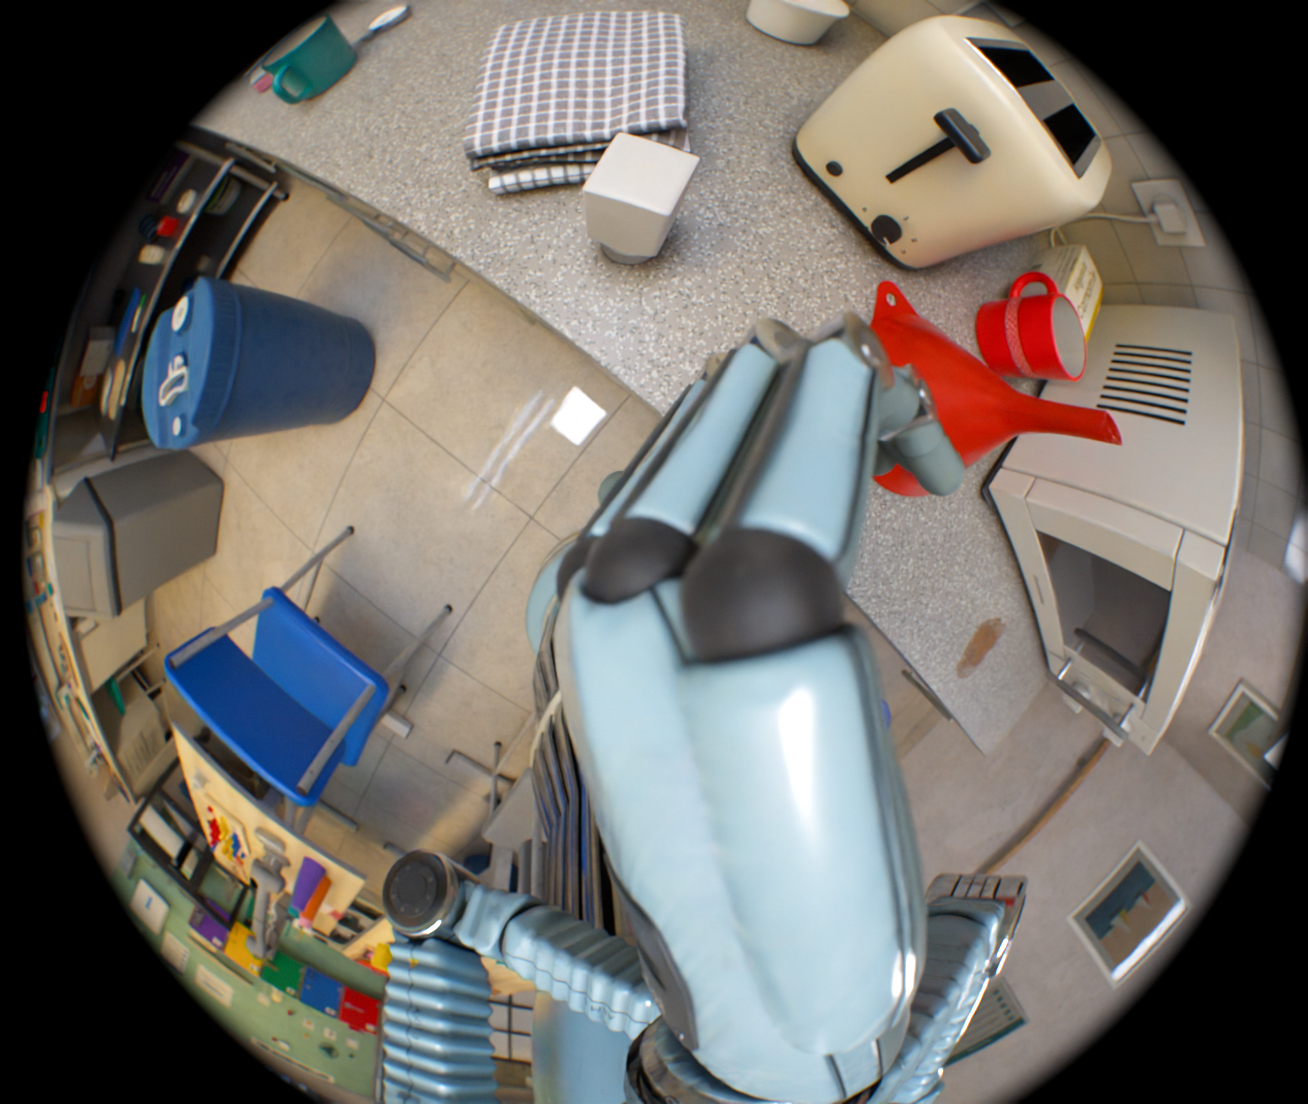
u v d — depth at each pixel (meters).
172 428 0.323
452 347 0.934
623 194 0.136
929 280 0.250
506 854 1.115
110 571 0.316
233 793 0.482
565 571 0.072
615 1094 0.094
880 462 0.118
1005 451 0.315
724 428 0.065
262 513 0.952
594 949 0.182
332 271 0.750
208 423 0.368
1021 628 0.408
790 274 0.242
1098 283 0.184
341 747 0.548
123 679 0.695
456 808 1.487
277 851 0.528
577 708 0.054
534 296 0.226
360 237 0.732
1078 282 0.183
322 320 0.615
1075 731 0.978
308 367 0.598
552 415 1.048
